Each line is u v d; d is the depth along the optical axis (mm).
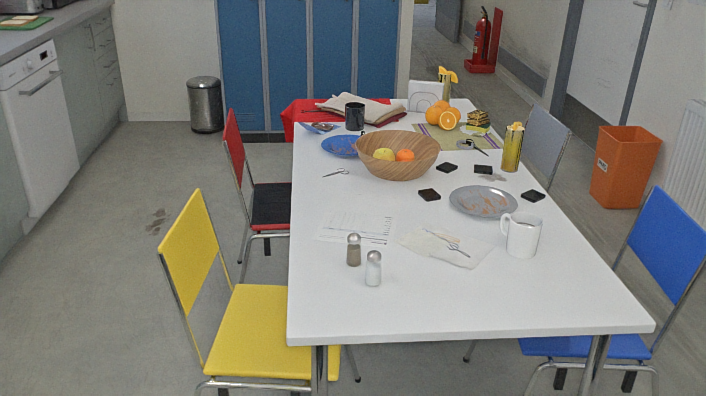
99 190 3370
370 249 1485
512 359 2185
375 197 1745
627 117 3492
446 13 7378
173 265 1417
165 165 3704
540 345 1606
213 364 1514
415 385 2056
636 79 3386
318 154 2037
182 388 2022
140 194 3335
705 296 2568
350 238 1375
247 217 2154
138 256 2759
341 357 2174
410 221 1620
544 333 1229
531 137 2416
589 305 1295
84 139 3542
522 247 1444
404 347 2231
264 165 3737
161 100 4377
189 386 2030
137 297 2476
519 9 5219
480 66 5871
